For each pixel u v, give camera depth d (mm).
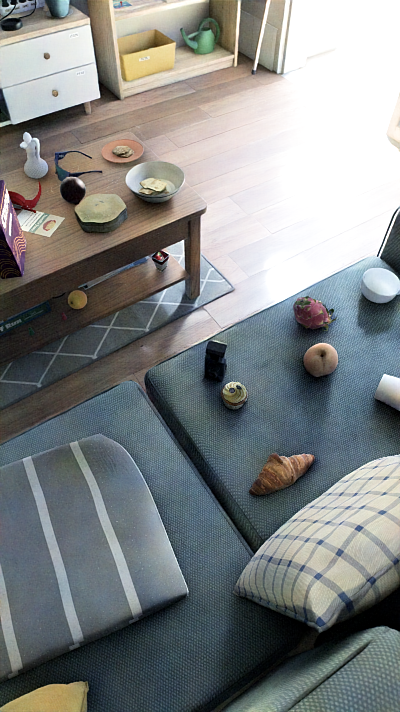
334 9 2984
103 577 859
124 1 2560
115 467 967
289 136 2568
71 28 2295
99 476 965
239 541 943
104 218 1436
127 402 1116
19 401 1622
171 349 1746
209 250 2047
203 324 1812
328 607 534
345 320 1255
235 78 2963
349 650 500
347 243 2072
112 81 2787
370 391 1131
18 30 2225
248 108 2743
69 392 1642
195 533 943
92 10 2586
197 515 964
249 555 928
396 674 469
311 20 2848
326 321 1217
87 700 782
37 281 1355
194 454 1068
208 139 2551
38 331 1619
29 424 1571
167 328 1802
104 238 1445
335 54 3175
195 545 930
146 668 810
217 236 2098
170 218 1498
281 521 955
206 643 831
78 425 1080
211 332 1790
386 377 1080
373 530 595
